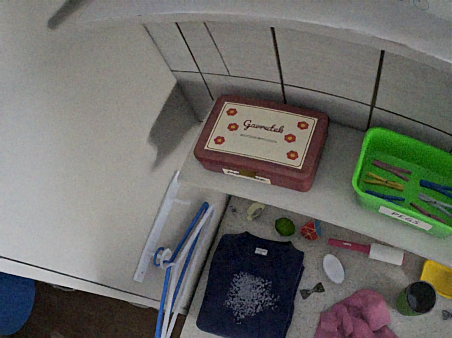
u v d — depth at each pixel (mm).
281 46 438
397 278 1082
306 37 399
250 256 1111
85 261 603
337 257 1115
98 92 441
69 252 552
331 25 218
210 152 582
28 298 2225
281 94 581
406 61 371
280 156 563
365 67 424
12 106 314
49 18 275
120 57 438
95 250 620
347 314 1062
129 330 2169
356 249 1077
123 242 699
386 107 505
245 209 1166
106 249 652
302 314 1130
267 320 1093
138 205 697
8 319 2102
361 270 1102
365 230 599
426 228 557
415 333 1070
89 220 569
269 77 535
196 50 498
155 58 515
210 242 1172
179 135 725
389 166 578
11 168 365
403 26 207
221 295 1121
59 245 521
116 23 265
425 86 406
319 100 561
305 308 1129
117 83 468
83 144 472
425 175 577
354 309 1074
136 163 627
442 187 562
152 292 908
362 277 1101
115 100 486
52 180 447
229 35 439
